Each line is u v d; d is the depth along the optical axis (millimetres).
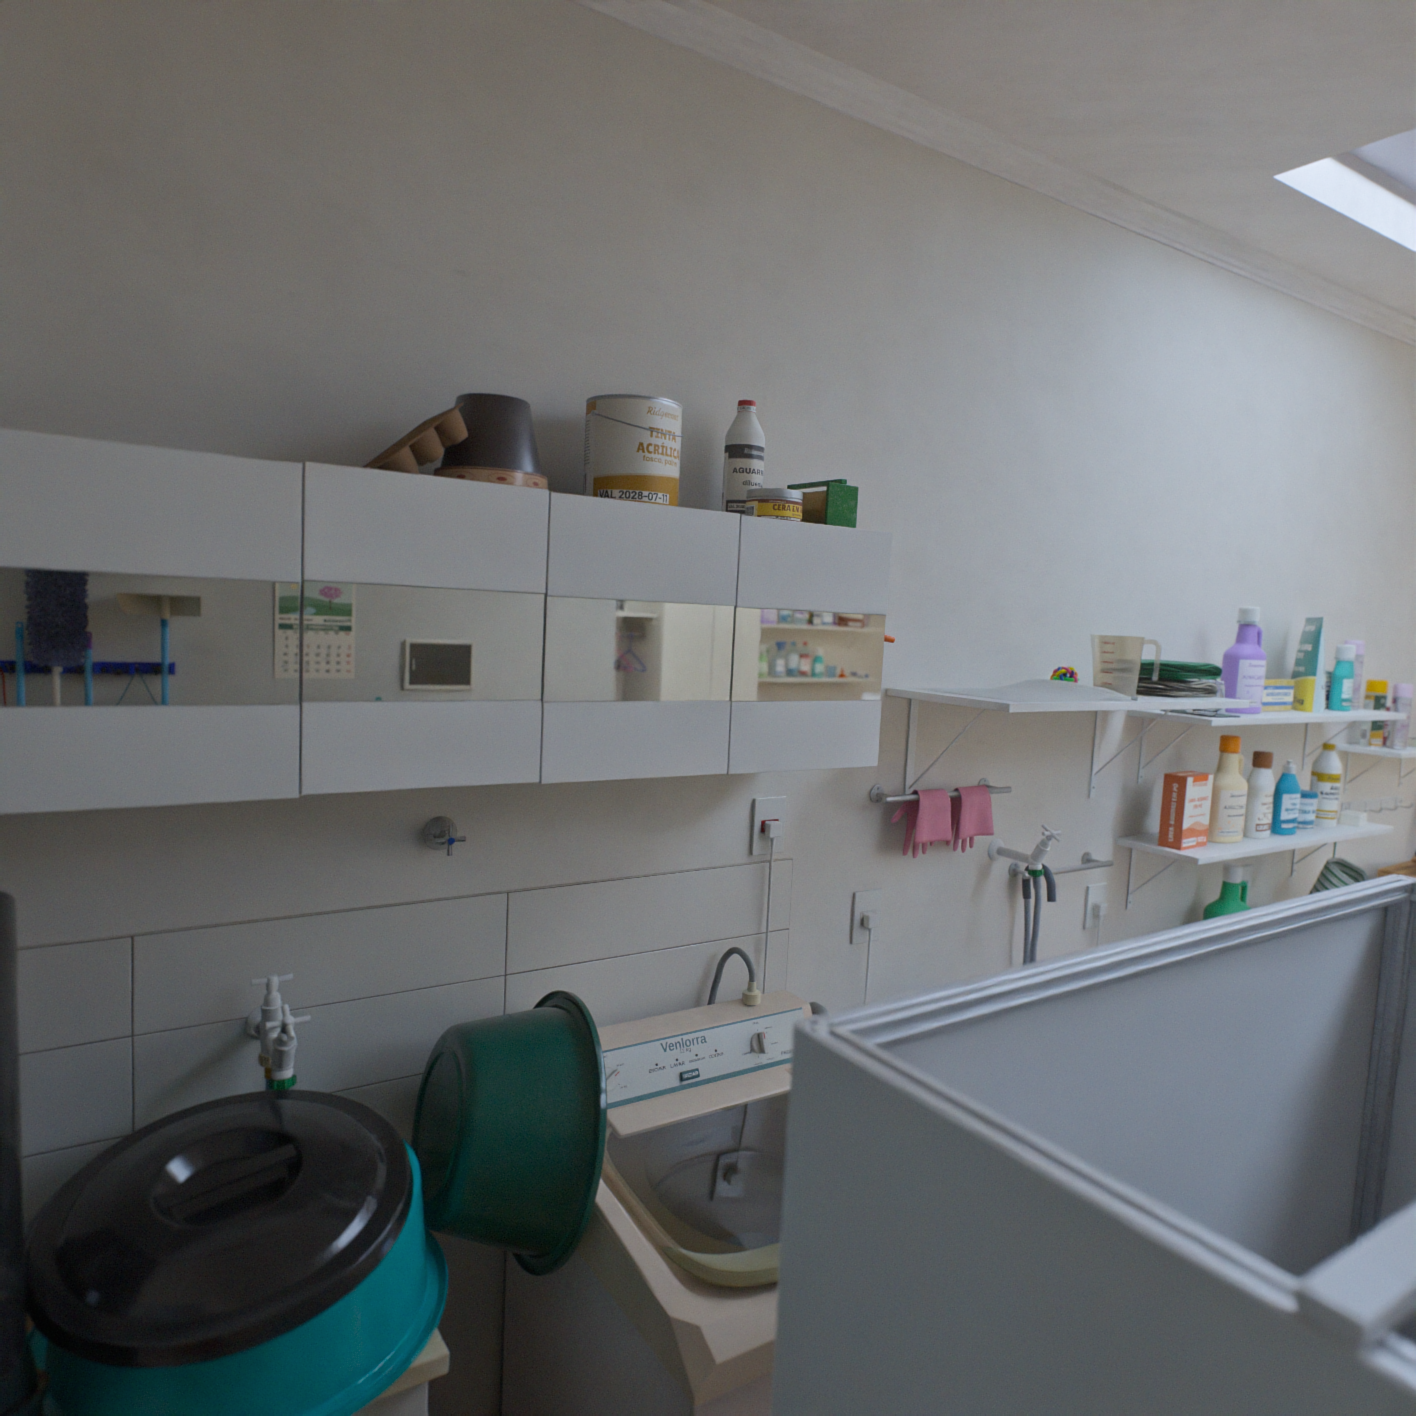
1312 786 3150
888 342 2185
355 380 1597
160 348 1448
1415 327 3377
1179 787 2687
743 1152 1891
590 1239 1523
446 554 1425
